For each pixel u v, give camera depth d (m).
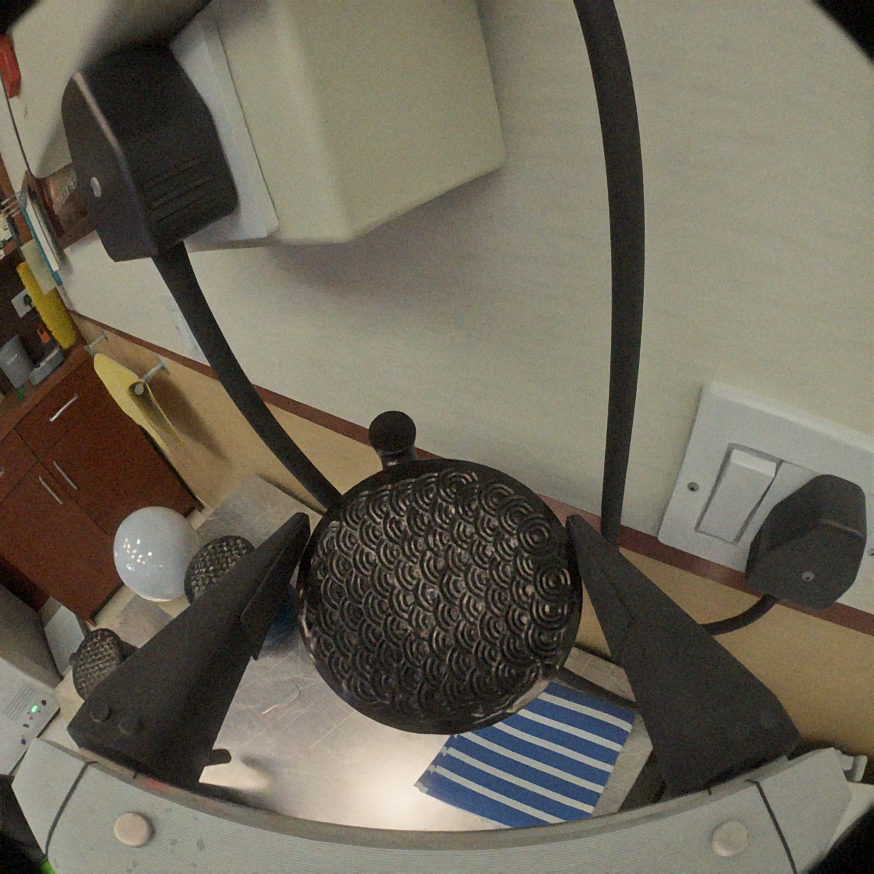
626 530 0.229
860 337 0.089
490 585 0.122
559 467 0.231
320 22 0.059
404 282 0.207
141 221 0.073
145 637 0.431
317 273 0.241
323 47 0.063
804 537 0.114
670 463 0.180
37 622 1.342
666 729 0.060
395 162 0.091
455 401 0.247
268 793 0.289
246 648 0.088
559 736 0.292
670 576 0.230
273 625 0.382
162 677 0.064
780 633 0.194
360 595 0.123
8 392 1.201
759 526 0.156
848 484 0.109
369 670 0.112
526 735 0.299
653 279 0.133
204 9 0.056
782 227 0.090
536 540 0.128
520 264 0.163
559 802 0.248
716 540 0.179
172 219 0.077
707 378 0.143
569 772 0.267
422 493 0.137
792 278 0.097
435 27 0.081
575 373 0.183
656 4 0.064
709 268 0.116
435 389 0.250
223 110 0.072
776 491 0.140
